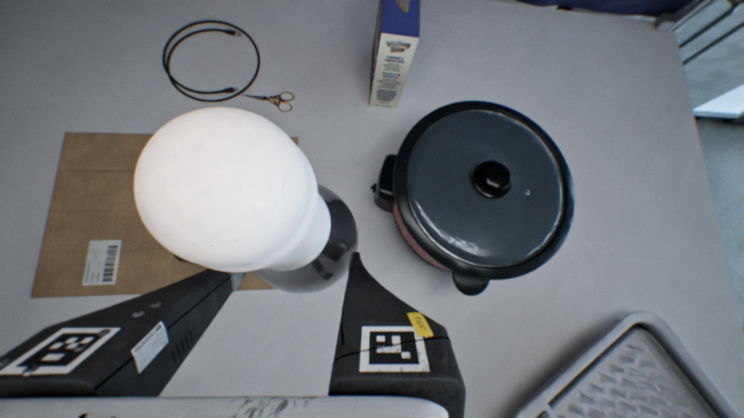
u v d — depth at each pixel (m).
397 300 0.116
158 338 0.104
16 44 0.627
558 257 0.647
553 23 0.790
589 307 0.630
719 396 0.544
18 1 0.648
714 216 0.710
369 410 0.069
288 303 0.570
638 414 0.553
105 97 0.622
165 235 0.055
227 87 0.655
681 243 0.685
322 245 0.127
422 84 0.708
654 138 0.742
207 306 0.135
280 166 0.059
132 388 0.094
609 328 0.586
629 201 0.696
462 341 0.588
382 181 0.560
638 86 0.773
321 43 0.704
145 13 0.674
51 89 0.614
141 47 0.655
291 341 0.556
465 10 0.770
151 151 0.055
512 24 0.775
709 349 0.637
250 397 0.074
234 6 0.701
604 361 0.570
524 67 0.749
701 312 0.653
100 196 0.574
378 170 0.649
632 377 0.568
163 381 0.107
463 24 0.759
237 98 0.652
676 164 0.732
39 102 0.606
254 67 0.672
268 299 0.568
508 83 0.734
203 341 0.541
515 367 0.587
